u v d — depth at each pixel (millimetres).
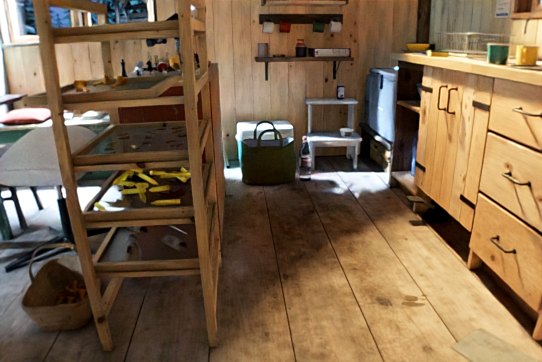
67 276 1662
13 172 1608
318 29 3029
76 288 1618
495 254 1518
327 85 3283
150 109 1645
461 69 1657
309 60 2956
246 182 2790
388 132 2753
